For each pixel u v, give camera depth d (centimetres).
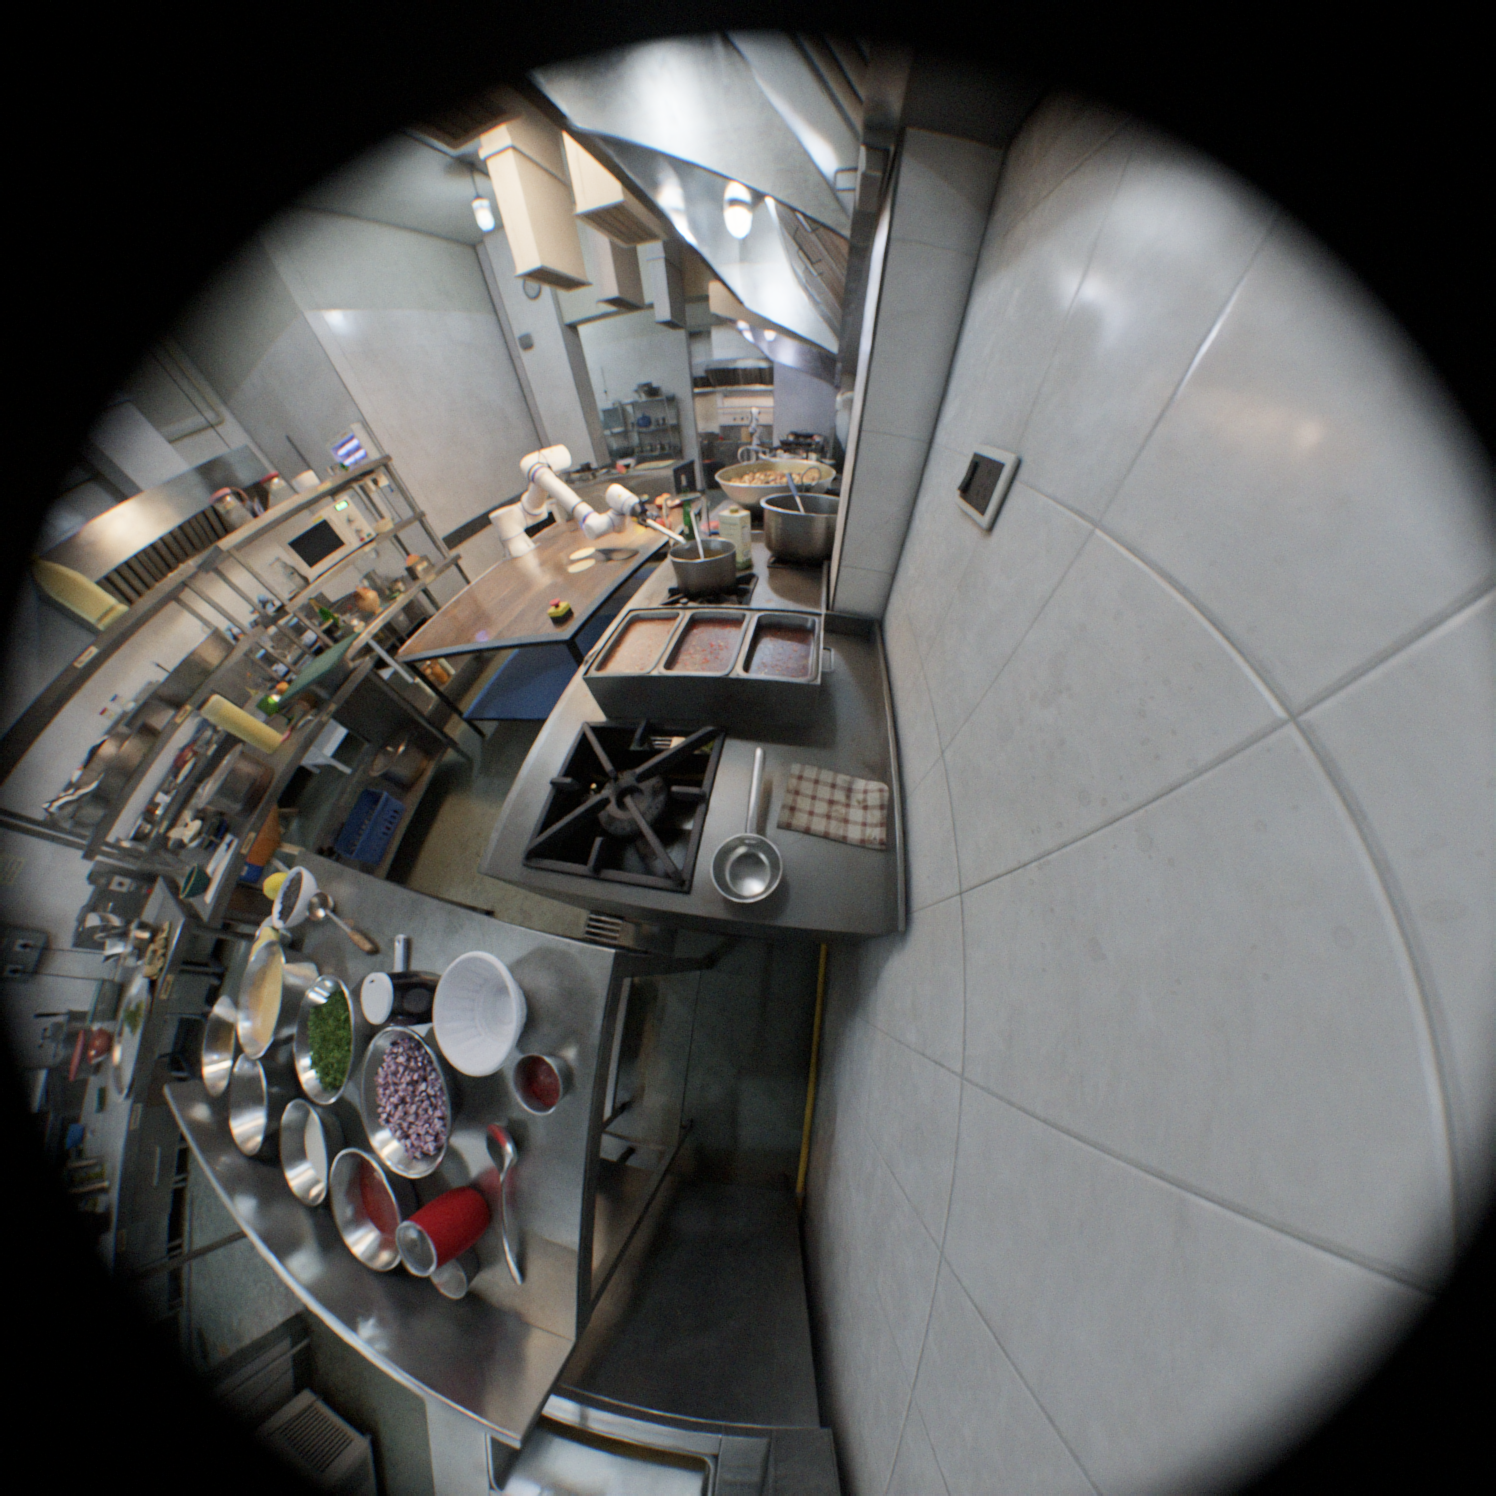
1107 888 14.5
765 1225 58.5
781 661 62.0
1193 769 9.4
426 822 138.4
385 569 170.7
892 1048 42.5
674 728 63.2
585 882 50.3
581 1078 34.6
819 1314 34.3
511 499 215.8
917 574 49.1
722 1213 61.4
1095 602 14.4
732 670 55.5
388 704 107.7
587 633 172.7
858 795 58.1
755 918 49.3
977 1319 9.8
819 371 224.5
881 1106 40.9
